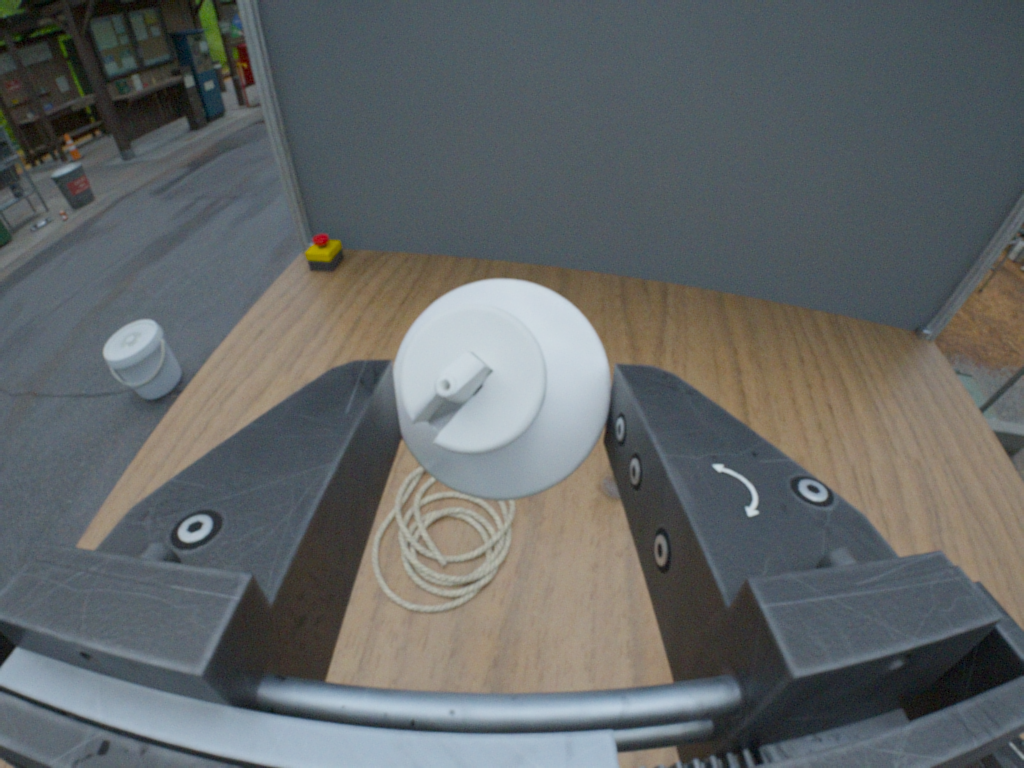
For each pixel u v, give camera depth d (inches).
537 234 38.93
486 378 3.29
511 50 27.40
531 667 18.32
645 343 34.20
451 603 20.00
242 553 2.04
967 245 30.29
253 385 29.46
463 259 41.61
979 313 112.50
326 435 3.06
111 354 64.76
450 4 25.28
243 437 2.98
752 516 2.44
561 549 22.54
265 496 2.45
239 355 31.55
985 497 24.38
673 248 37.71
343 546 2.83
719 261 37.77
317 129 33.31
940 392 32.13
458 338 3.31
